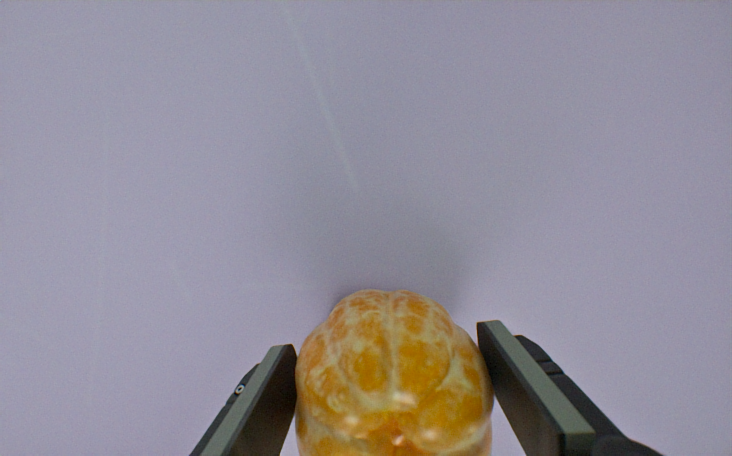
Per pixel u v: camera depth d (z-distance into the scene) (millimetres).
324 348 69
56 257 137
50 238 138
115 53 141
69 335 133
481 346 78
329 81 124
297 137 124
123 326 129
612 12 110
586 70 110
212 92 132
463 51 117
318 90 125
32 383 134
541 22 113
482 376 63
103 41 142
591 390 102
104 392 128
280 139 125
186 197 130
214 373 122
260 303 121
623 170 105
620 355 101
